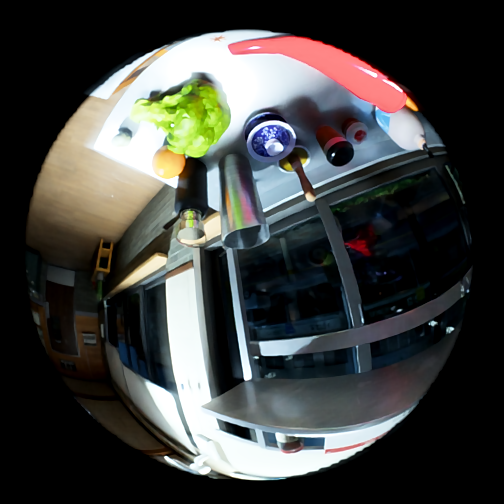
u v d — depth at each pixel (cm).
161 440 77.9
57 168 60.0
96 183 104.5
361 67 5.6
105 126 18.4
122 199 135.9
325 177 40.5
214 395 62.2
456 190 20.9
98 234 175.1
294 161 35.8
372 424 8.8
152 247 119.9
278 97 22.9
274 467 27.2
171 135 17.3
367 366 37.0
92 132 59.4
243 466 33.8
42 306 136.5
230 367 69.6
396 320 23.8
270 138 26.3
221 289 82.5
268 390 30.3
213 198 50.0
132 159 29.5
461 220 21.1
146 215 147.5
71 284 240.3
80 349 200.4
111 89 10.2
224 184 32.5
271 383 33.9
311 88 20.4
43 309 138.1
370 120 25.4
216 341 73.0
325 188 55.9
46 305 154.3
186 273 85.3
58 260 196.9
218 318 79.7
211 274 86.3
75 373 149.9
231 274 48.7
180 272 87.8
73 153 62.6
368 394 16.6
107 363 194.3
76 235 158.0
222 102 17.2
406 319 22.4
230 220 28.7
